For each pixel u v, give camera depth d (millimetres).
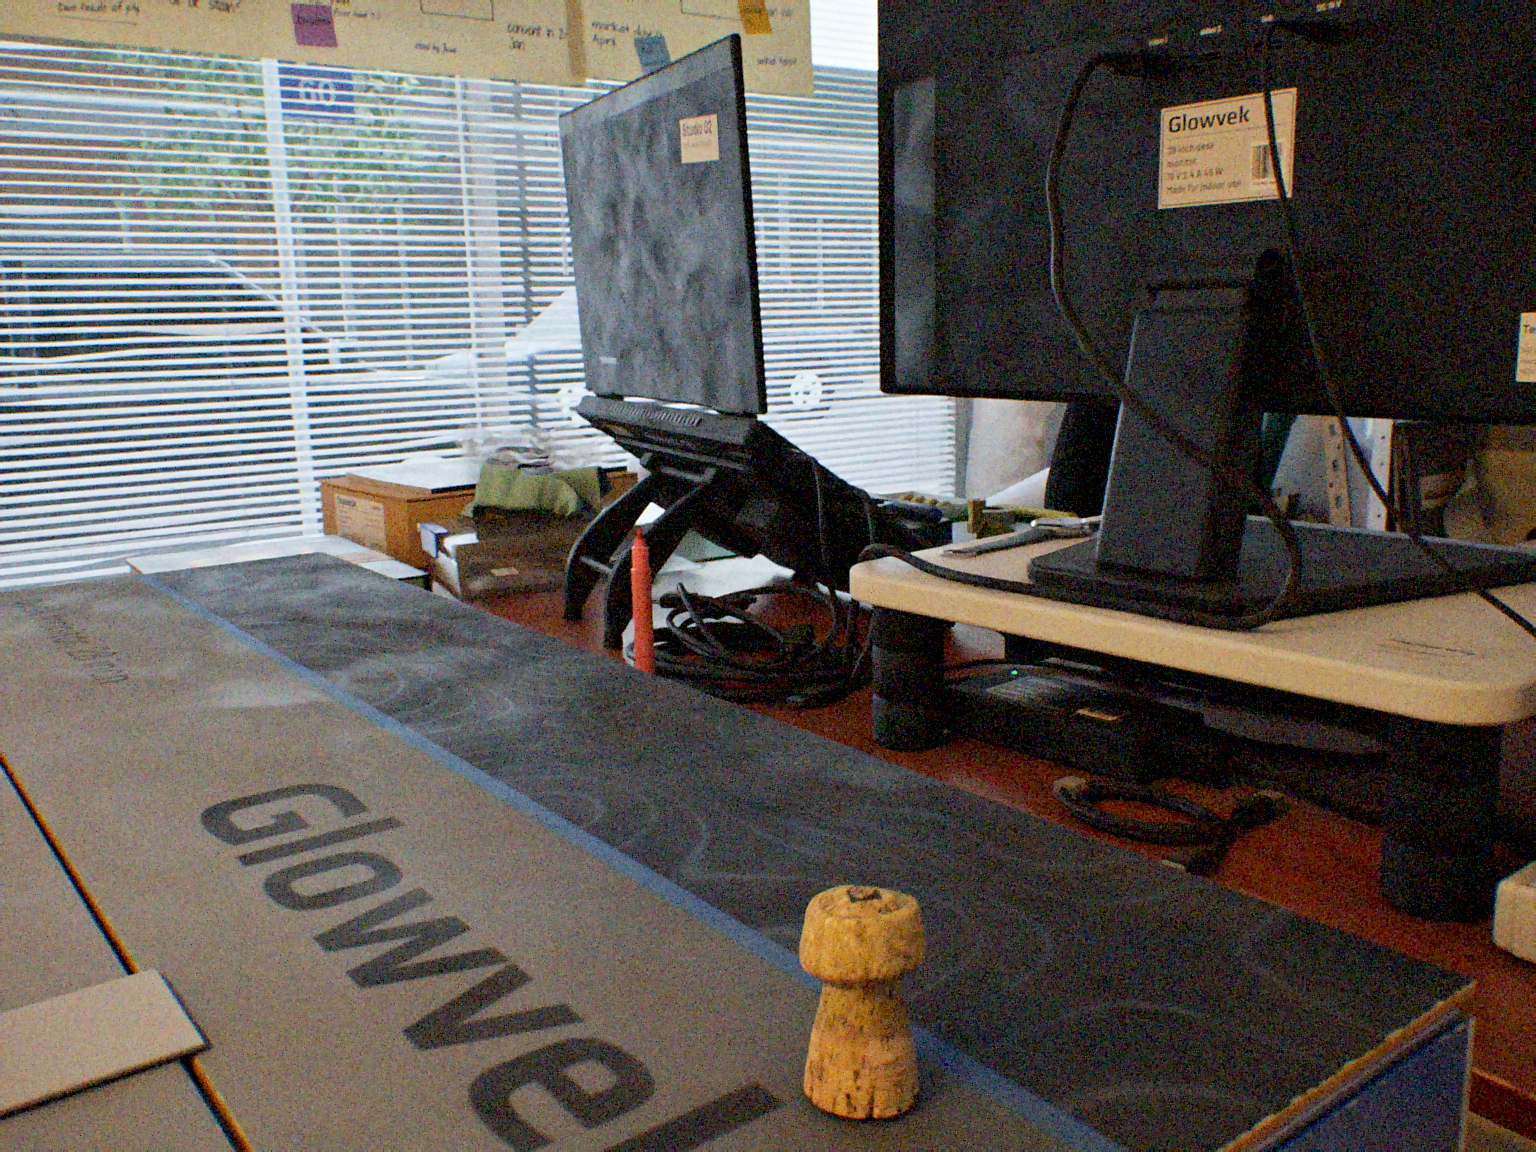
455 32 2635
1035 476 3207
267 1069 271
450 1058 273
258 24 2422
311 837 392
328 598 729
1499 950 565
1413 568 730
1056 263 720
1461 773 578
